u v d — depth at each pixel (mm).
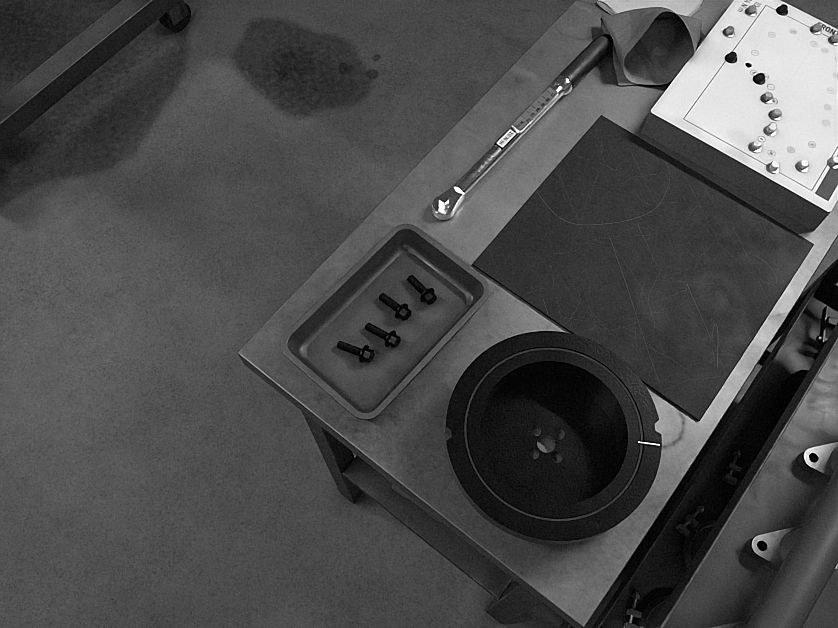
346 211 2006
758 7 1102
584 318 946
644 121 1073
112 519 1685
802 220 999
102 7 2305
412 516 1394
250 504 1700
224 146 2091
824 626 804
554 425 883
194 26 2270
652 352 928
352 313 951
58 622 1597
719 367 920
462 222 1006
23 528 1676
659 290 962
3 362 1836
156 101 2156
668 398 904
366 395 908
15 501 1700
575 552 837
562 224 1000
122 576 1636
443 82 2179
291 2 2307
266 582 1632
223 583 1631
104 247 1964
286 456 1744
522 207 1011
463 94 2162
